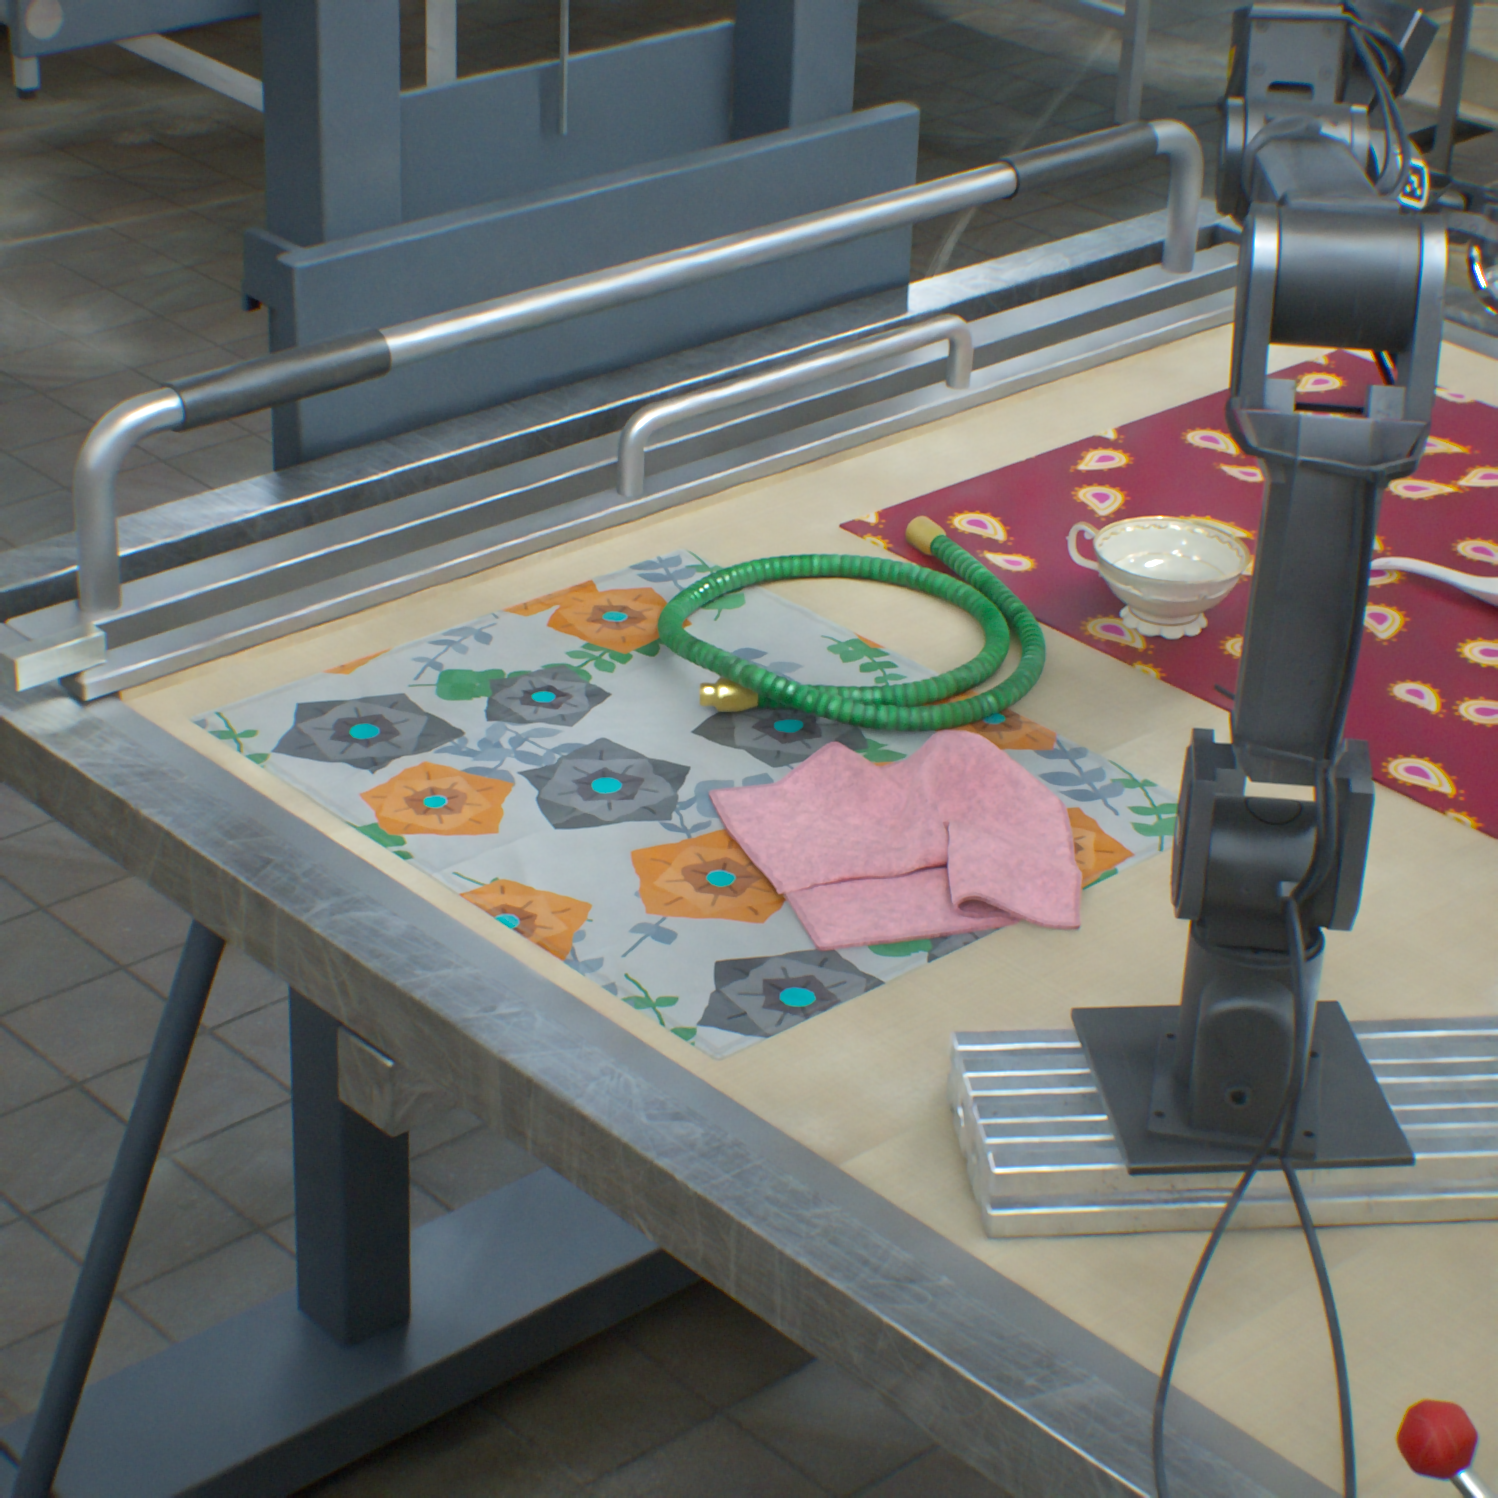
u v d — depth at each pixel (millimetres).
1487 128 4589
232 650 2079
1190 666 2130
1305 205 1453
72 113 5907
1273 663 1487
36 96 5975
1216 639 2166
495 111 2453
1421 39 1780
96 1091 3245
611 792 1957
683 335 2536
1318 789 1504
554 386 2464
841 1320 1533
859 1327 1524
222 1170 3139
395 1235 2742
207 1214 3078
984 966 1806
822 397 2503
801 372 2350
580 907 1842
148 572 2206
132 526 2221
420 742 2003
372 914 1798
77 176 5612
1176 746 2039
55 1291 2969
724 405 2309
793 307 2607
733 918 1838
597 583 2207
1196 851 1544
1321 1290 1511
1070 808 1963
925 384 2578
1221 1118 1581
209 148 5768
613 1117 1638
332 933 1779
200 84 6085
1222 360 2609
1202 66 6436
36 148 5731
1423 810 1980
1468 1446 1296
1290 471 1432
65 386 4805
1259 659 1491
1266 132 1653
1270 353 2627
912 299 2656
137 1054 3304
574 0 6666
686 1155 1613
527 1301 2821
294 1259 3023
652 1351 2928
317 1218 2723
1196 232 2753
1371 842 1943
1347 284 1419
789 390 2504
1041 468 2401
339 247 2290
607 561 2240
